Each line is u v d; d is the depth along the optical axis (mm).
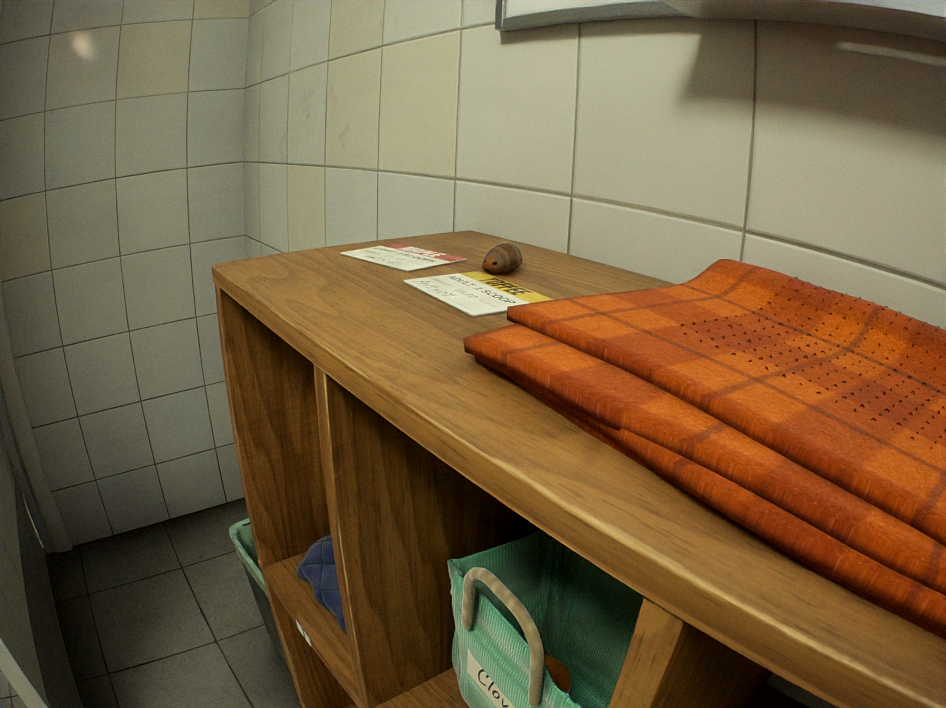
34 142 1003
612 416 230
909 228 336
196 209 1362
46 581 1096
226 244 1449
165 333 1400
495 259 501
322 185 1042
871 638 125
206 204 1377
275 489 629
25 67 913
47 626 875
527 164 634
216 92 1290
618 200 550
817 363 278
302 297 425
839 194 377
